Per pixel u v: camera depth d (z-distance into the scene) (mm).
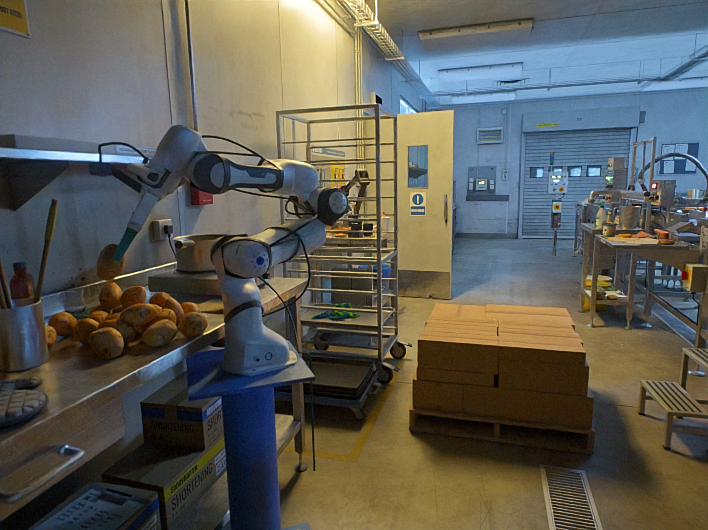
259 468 1393
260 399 1366
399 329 4215
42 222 1539
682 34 5625
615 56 6579
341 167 4474
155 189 1199
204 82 2368
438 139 4978
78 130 1662
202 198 2297
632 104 9464
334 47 4232
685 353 2498
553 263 7334
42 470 886
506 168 10367
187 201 2265
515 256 8082
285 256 1397
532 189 10230
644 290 4202
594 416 2603
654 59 6784
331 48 4156
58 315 1297
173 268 2143
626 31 5462
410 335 4044
